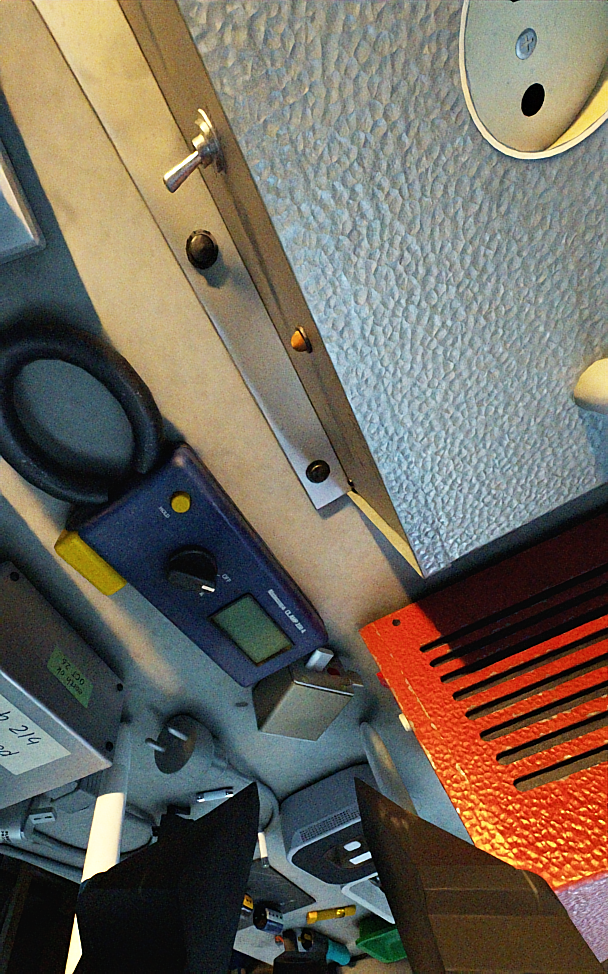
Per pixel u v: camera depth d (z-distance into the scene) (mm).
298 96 74
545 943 79
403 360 100
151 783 313
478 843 142
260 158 77
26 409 167
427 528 125
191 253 143
